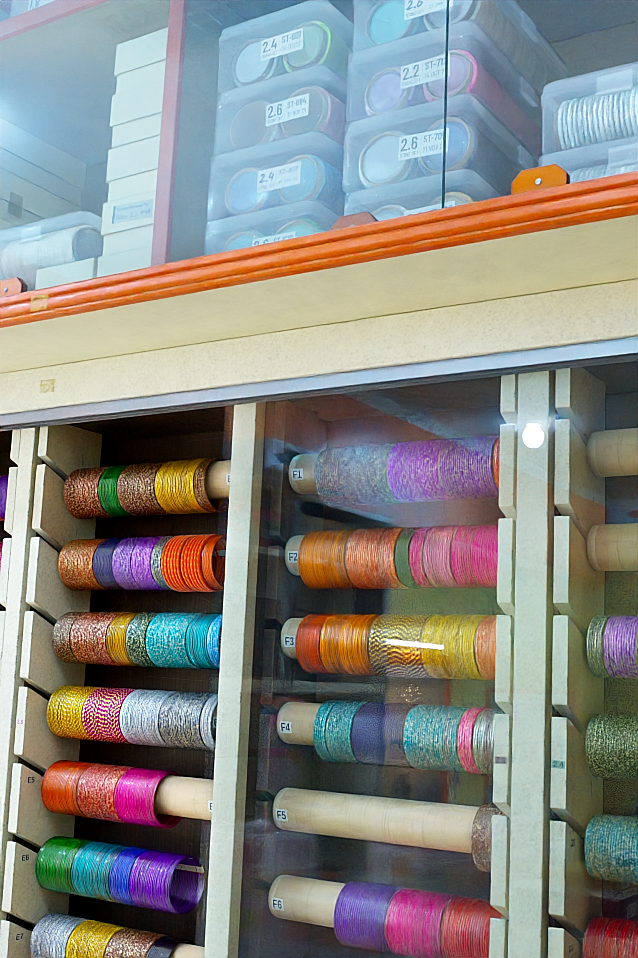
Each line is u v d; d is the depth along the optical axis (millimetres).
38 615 1543
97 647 1509
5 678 1538
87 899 1605
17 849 1490
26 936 1494
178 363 1411
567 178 1013
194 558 1442
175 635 1440
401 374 1246
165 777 1445
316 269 1132
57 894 1543
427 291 1181
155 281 1226
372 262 1106
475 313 1203
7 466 1830
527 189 1030
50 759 1547
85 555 1544
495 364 1188
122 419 1560
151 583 1495
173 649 1441
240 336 1366
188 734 1410
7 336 1406
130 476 1525
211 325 1328
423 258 1090
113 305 1270
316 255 1119
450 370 1215
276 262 1143
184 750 1556
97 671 1653
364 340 1272
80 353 1469
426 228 1055
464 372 1207
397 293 1192
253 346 1353
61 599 1580
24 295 1337
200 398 1392
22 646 1536
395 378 1250
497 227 1021
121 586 1526
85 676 1632
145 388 1434
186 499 1476
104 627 1509
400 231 1070
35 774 1523
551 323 1155
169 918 1526
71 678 1587
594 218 979
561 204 987
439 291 1180
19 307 1334
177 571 1456
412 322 1242
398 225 1076
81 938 1452
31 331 1381
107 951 1421
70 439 1610
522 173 1035
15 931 1479
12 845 1490
